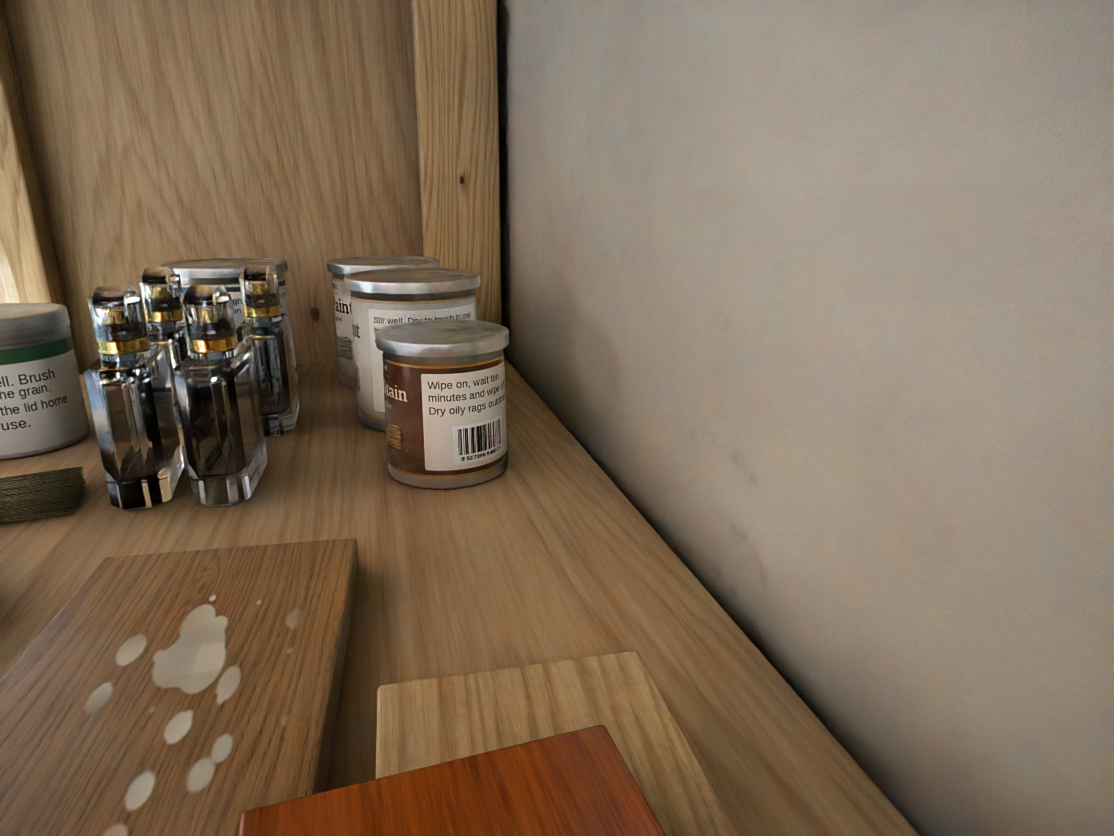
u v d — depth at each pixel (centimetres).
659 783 18.7
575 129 54.6
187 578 32.1
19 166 68.4
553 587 35.0
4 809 20.0
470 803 15.8
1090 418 16.8
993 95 18.7
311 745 22.4
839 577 26.6
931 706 22.5
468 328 49.1
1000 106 18.5
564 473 49.3
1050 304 17.5
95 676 25.5
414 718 21.0
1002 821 20.1
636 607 33.4
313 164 78.1
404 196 81.5
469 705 21.5
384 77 77.3
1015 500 18.9
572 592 34.6
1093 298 16.5
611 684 22.5
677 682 28.2
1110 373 16.2
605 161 48.5
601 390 53.0
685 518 39.9
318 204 79.5
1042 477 18.1
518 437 56.6
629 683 22.5
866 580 25.1
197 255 78.0
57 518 42.1
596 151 50.2
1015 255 18.4
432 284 53.6
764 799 22.8
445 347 43.2
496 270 83.1
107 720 23.4
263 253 79.6
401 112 78.8
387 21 75.7
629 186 44.5
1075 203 16.7
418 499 45.0
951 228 20.3
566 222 58.9
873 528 24.5
